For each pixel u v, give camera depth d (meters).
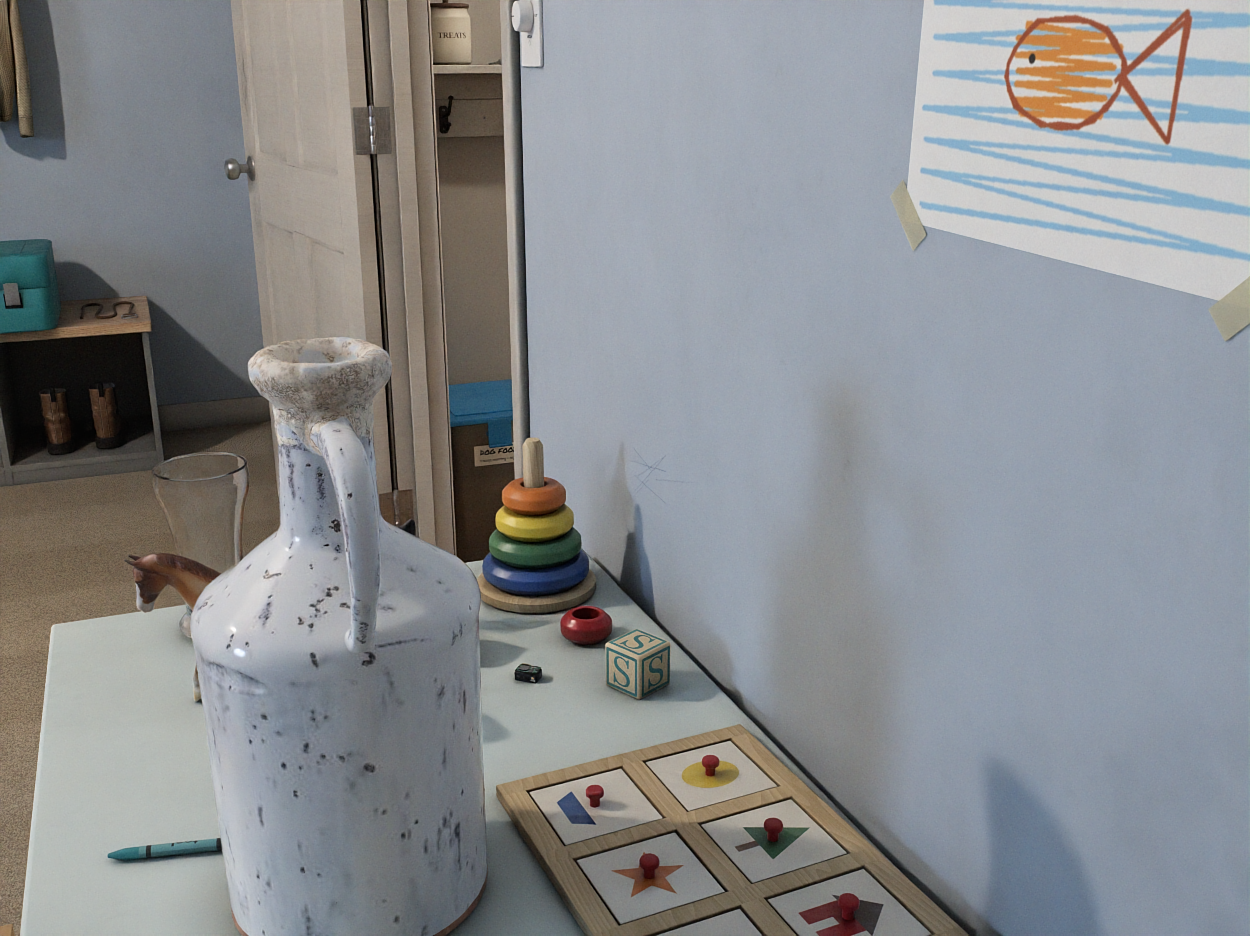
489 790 0.959
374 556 0.651
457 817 0.780
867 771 0.924
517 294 1.586
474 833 0.805
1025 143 0.680
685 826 0.895
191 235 3.950
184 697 1.101
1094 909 0.704
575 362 1.440
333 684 0.702
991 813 0.785
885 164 0.809
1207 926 0.625
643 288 1.220
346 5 2.294
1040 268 0.682
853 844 0.874
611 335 1.319
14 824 1.963
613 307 1.303
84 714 1.072
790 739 1.037
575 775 0.959
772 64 0.930
